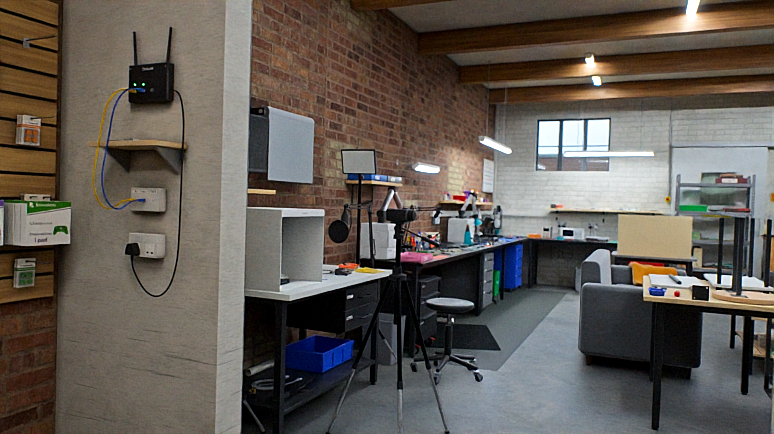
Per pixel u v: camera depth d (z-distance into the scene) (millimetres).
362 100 4872
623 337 4220
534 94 8432
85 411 2318
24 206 2069
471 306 3942
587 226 8675
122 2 2215
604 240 8027
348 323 3379
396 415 3233
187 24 2082
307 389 3120
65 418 2367
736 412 3456
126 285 2218
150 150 2162
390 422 3127
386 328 4208
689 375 4101
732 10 4814
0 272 2135
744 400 3682
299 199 4035
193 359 2083
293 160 3729
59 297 2376
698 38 5858
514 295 7712
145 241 2112
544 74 6910
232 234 2090
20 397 2254
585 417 3294
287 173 3672
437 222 6658
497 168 9232
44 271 2293
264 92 3618
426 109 6302
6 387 2201
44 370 2340
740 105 7846
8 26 2128
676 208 7714
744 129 7831
